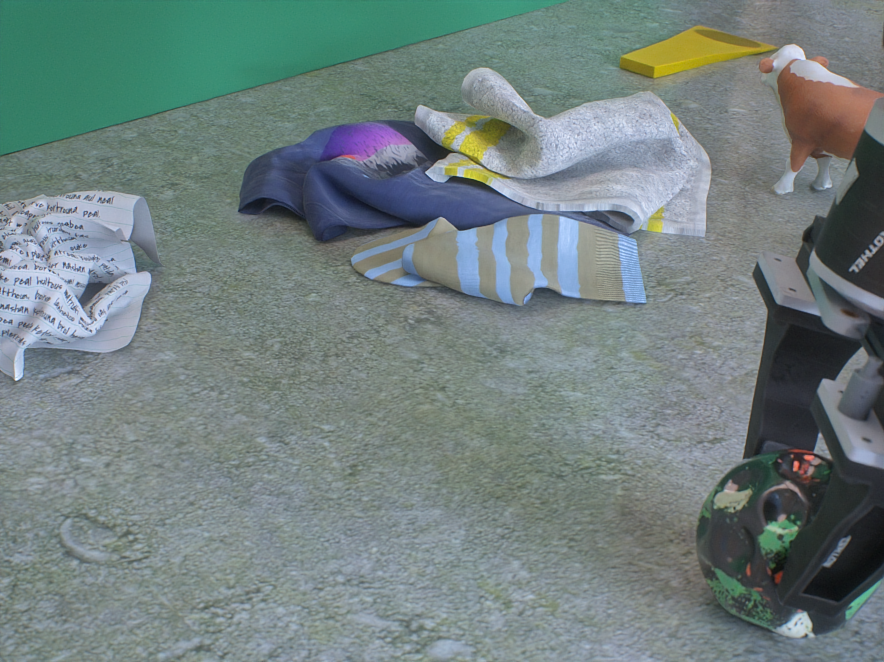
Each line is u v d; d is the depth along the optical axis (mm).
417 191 763
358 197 769
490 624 488
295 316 677
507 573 512
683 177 814
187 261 725
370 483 559
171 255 730
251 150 860
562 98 963
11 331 622
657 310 696
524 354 653
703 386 633
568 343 664
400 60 1022
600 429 599
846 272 425
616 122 796
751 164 869
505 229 745
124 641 474
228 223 767
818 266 437
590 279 718
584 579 511
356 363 640
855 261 423
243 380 624
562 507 549
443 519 540
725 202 816
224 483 555
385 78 986
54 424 588
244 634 479
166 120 900
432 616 490
